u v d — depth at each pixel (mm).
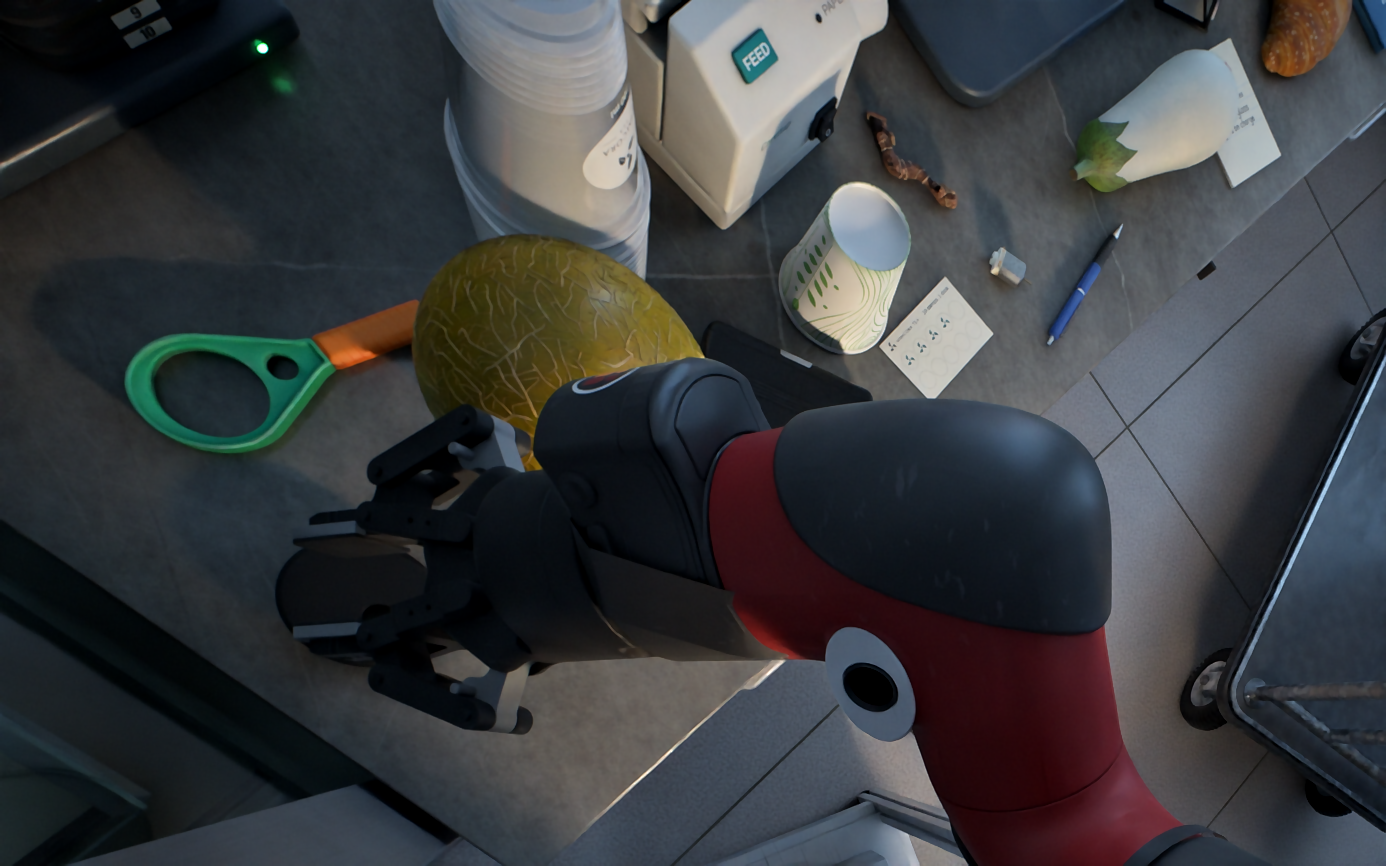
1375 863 2329
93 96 415
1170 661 1900
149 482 457
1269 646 1671
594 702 574
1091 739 321
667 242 567
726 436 284
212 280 460
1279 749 1730
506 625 327
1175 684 1914
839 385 606
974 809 329
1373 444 1759
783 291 602
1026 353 706
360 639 339
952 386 677
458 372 427
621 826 1375
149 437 455
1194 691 1878
